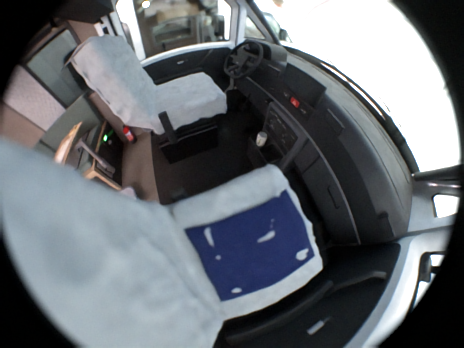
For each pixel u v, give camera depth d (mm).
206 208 409
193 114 722
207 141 1064
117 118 949
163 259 241
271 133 887
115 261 111
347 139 374
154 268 195
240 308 229
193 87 747
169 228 365
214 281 285
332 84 516
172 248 316
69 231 61
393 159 247
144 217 281
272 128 847
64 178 77
